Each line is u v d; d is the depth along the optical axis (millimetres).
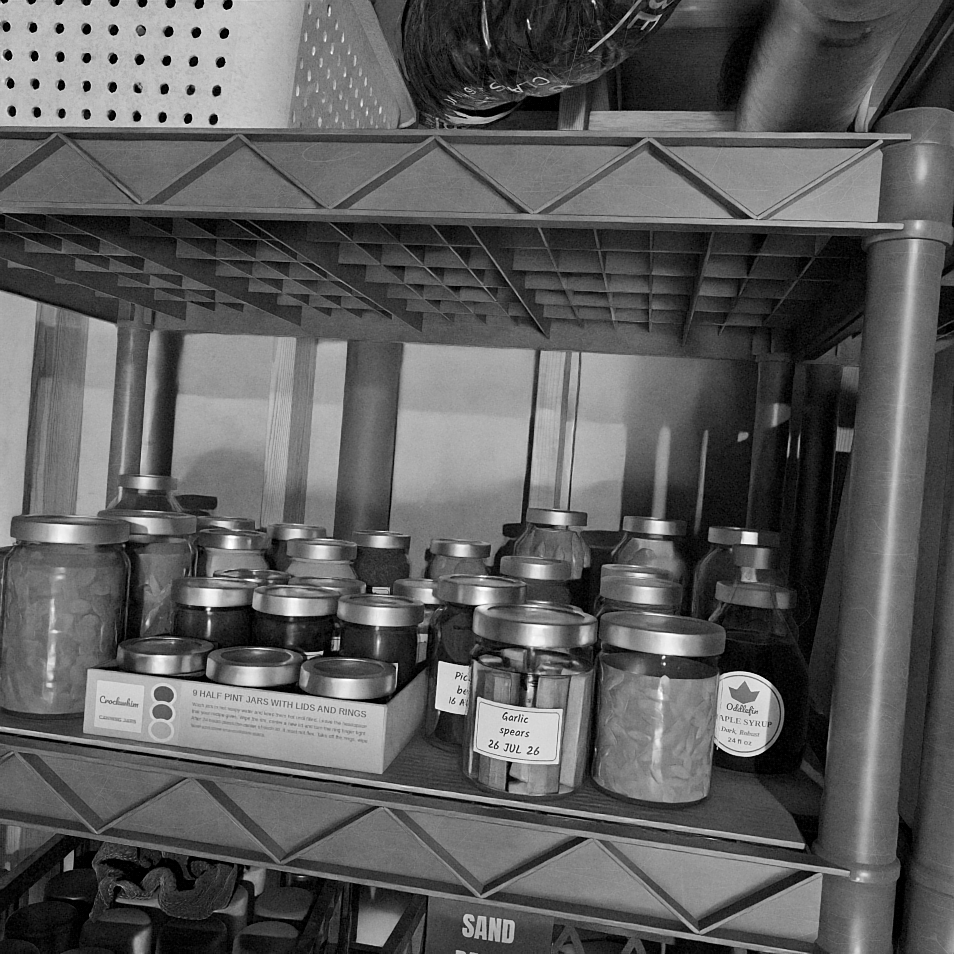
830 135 536
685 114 1302
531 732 586
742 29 1910
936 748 538
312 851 609
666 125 1307
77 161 642
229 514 1473
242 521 1105
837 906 539
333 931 938
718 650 609
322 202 594
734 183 559
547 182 580
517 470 1386
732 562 714
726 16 1296
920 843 542
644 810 594
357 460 1243
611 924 559
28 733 658
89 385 1520
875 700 535
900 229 529
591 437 1365
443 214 579
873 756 535
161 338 1495
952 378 685
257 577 815
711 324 1044
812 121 1096
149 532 795
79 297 1157
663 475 1345
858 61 944
